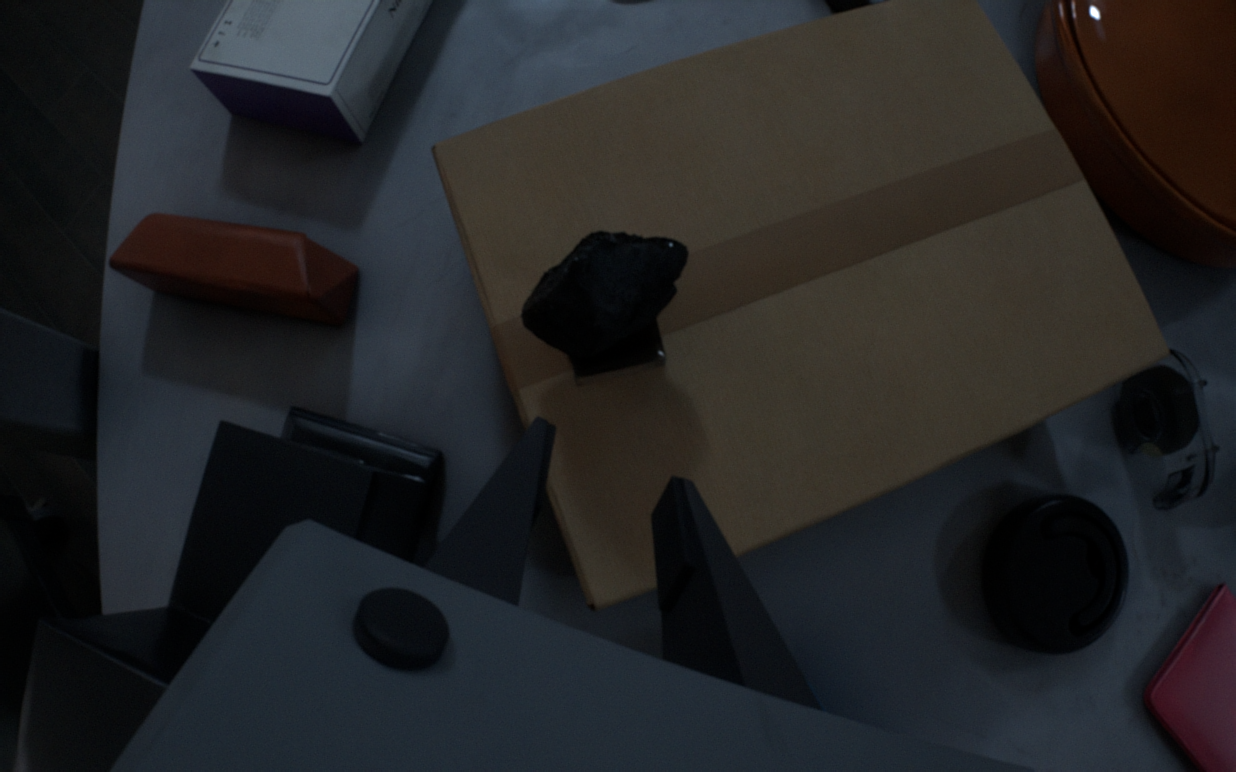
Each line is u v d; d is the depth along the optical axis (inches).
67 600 42.28
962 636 16.68
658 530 5.49
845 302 12.76
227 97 19.36
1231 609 15.87
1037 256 12.86
